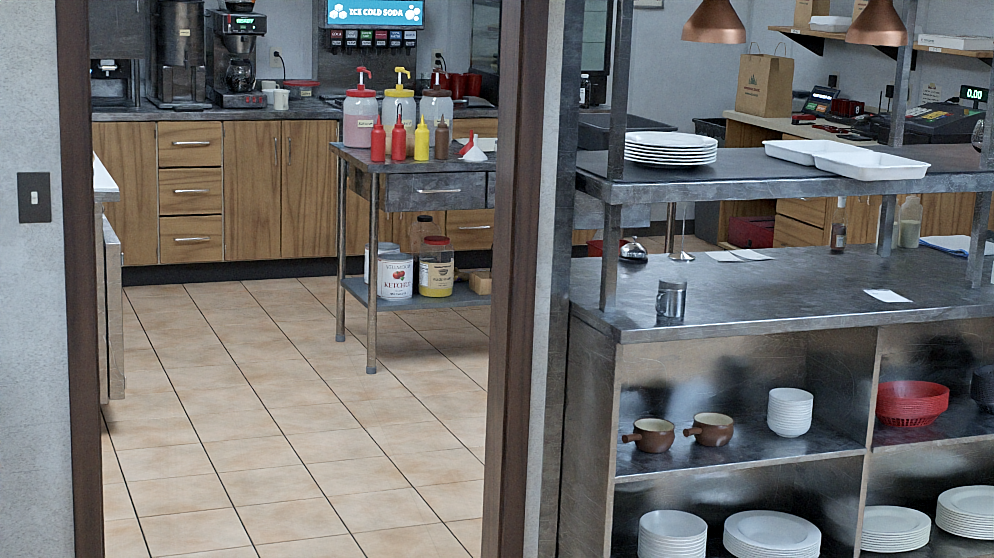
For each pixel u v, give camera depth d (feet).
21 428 10.389
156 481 15.287
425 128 18.863
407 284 19.539
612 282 11.401
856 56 25.723
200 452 16.188
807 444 12.310
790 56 27.708
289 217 24.033
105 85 24.504
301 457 16.159
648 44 28.302
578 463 11.847
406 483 15.517
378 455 16.319
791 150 12.426
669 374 12.583
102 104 23.119
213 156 23.301
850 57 25.895
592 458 11.577
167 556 13.470
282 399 18.142
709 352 12.686
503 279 11.698
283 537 14.001
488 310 22.931
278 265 24.410
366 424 17.338
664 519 12.618
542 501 12.202
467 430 17.271
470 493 15.304
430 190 18.774
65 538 10.713
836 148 12.999
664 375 12.566
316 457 16.177
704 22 11.803
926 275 13.277
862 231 22.536
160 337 20.678
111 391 16.421
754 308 11.788
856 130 24.134
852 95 25.897
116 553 13.492
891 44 12.392
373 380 19.071
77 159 10.025
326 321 21.890
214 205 23.503
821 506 12.991
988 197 12.632
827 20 24.819
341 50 25.423
